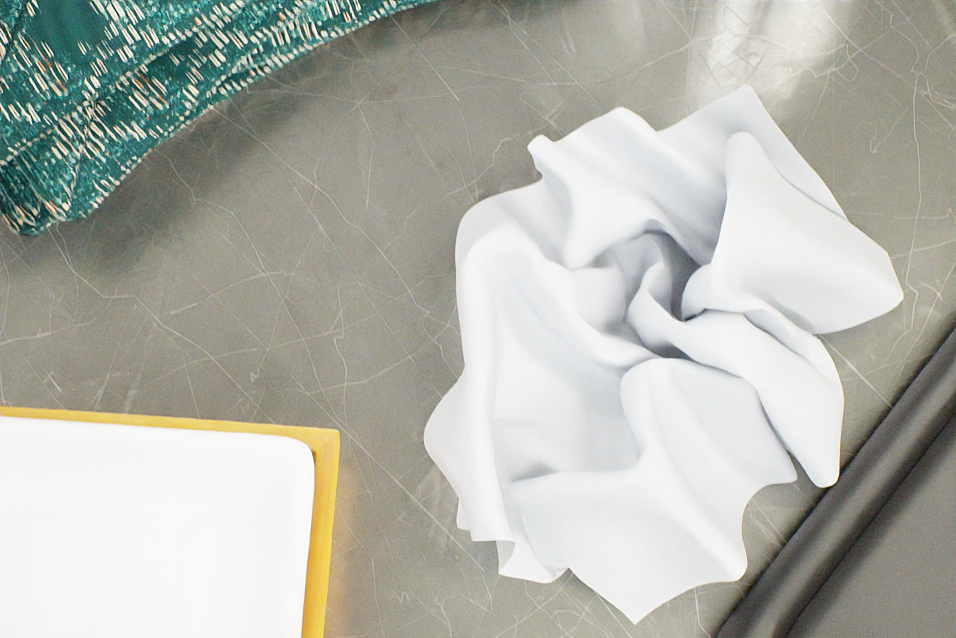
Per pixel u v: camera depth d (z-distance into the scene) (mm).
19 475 616
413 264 662
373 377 654
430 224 665
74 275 661
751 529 645
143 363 655
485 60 677
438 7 681
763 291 633
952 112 674
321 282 661
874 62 678
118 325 657
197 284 660
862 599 638
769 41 679
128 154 628
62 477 615
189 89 631
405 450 649
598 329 645
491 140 671
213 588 616
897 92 675
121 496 620
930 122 673
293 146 670
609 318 651
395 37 678
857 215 666
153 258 662
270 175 668
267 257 662
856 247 637
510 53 677
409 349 656
